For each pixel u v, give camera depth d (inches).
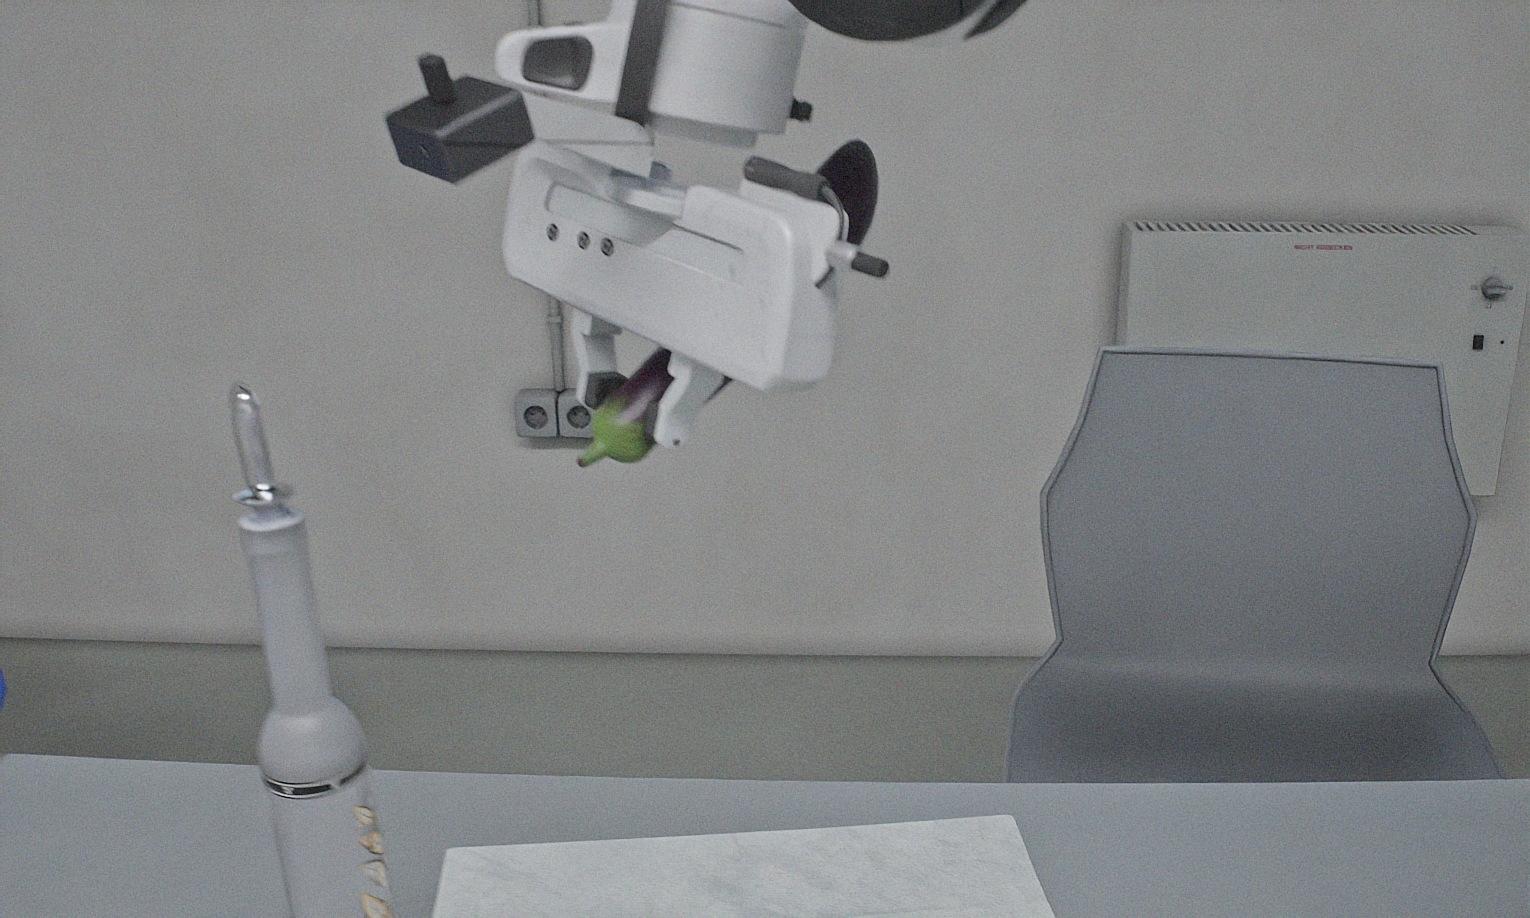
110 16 84.24
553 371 90.76
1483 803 30.22
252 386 92.48
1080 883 28.35
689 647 97.29
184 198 88.15
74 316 91.51
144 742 87.37
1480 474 85.11
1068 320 87.38
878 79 82.92
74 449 95.02
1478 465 84.91
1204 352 53.62
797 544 93.99
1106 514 55.35
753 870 29.02
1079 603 55.96
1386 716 52.93
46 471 95.78
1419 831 29.40
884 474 91.82
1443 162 82.25
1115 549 55.68
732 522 93.73
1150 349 53.63
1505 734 84.31
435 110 21.41
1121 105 82.49
